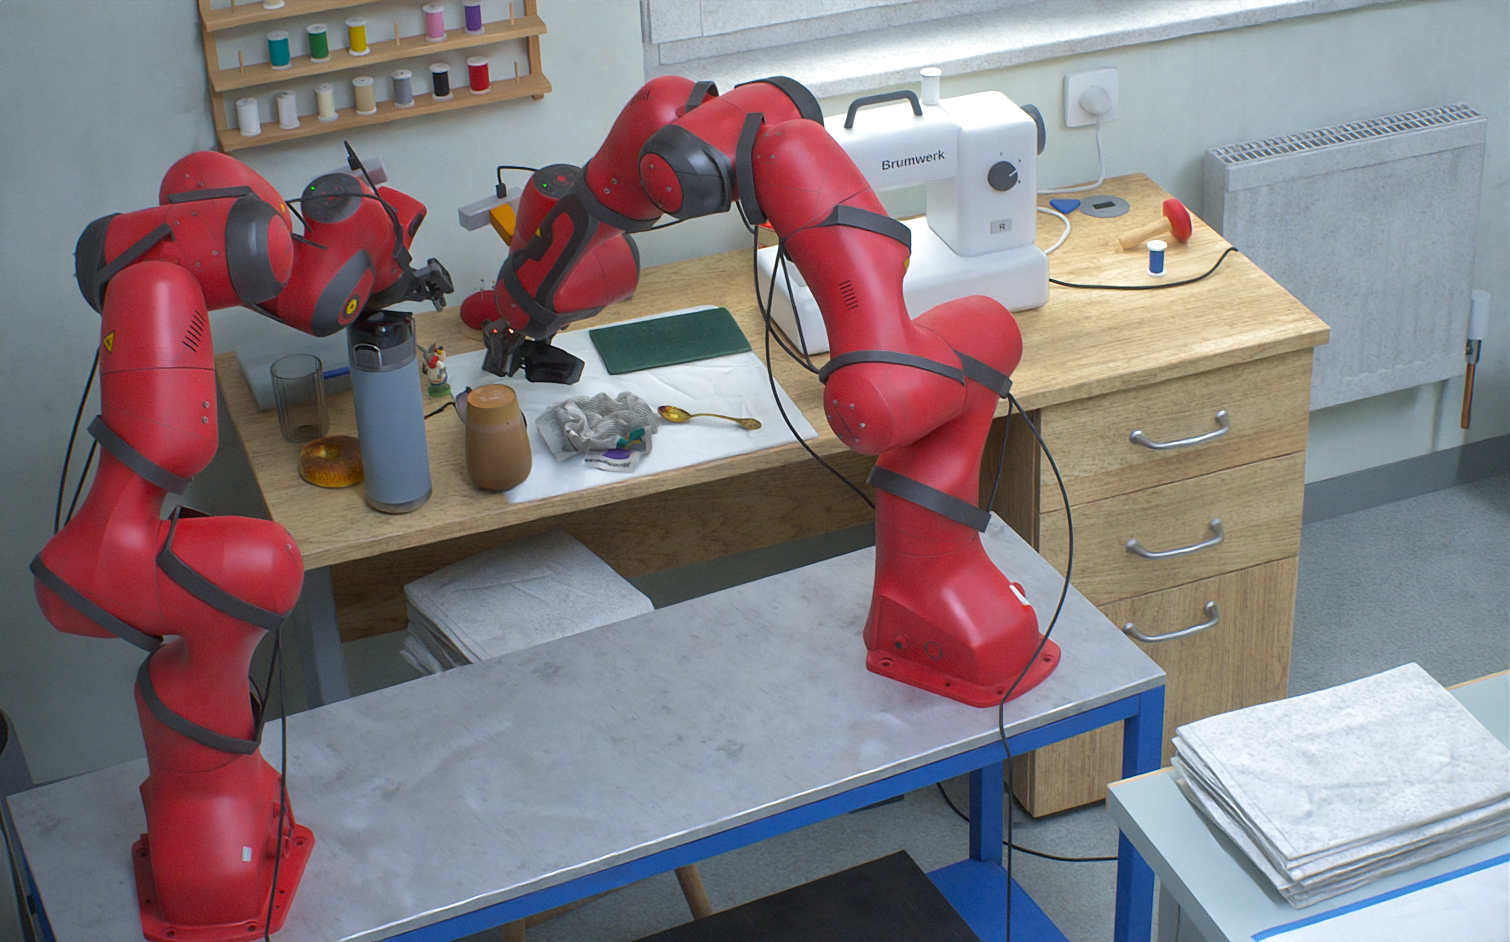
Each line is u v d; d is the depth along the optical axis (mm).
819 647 2846
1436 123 3956
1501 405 4410
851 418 2603
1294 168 3885
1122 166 3896
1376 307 4072
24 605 3585
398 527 3060
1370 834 2184
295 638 3771
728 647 2852
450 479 3152
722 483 3659
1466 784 2234
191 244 2451
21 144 3272
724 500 3673
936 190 3455
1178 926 2366
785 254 2706
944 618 2746
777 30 3732
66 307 3401
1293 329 3407
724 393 3310
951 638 2745
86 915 2483
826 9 3721
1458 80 4046
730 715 2742
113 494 2357
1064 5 3842
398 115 3376
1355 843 2184
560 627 3185
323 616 3363
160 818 2466
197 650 2390
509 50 3457
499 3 3420
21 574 3561
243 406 3331
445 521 3068
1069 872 3605
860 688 2776
